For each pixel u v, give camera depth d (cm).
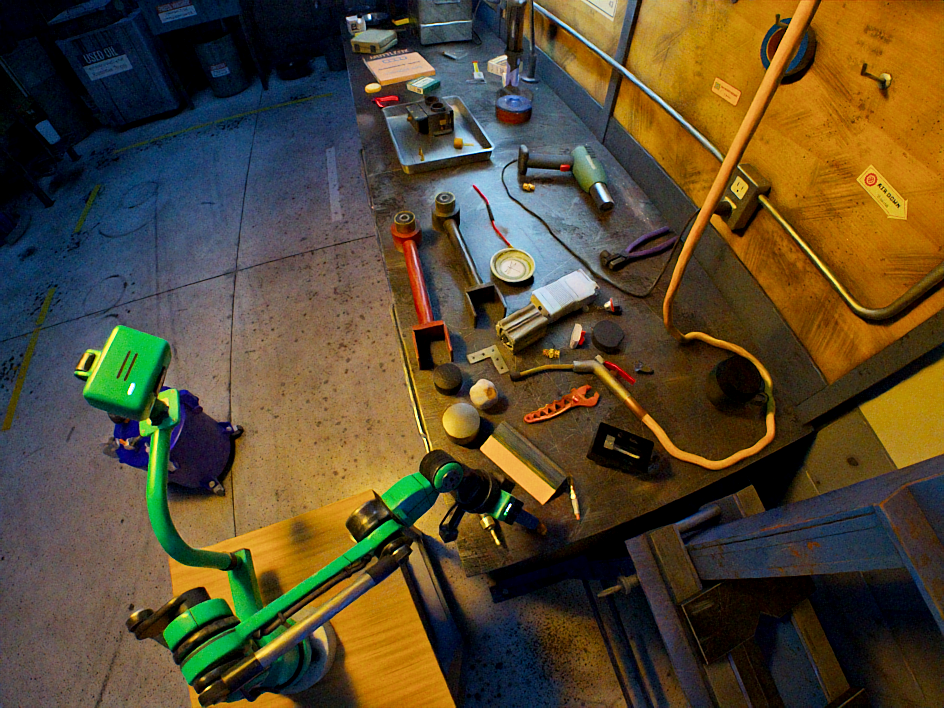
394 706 53.2
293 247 214.5
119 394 34.2
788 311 69.5
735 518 57.3
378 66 142.5
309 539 67.2
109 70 255.7
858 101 45.9
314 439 158.2
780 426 69.5
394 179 105.0
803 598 46.6
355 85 137.8
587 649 119.4
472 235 93.7
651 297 85.3
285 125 287.6
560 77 127.8
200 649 25.6
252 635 29.4
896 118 41.8
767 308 73.8
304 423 161.7
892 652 55.6
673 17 73.9
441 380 70.8
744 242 76.5
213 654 25.8
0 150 200.2
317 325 187.4
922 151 40.0
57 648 106.2
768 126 62.3
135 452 112.6
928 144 39.0
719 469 64.6
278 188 243.4
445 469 43.8
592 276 87.9
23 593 114.4
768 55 54.7
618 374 75.3
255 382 170.7
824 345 62.9
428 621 112.4
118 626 113.6
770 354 75.5
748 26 58.5
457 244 86.7
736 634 44.8
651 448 62.7
